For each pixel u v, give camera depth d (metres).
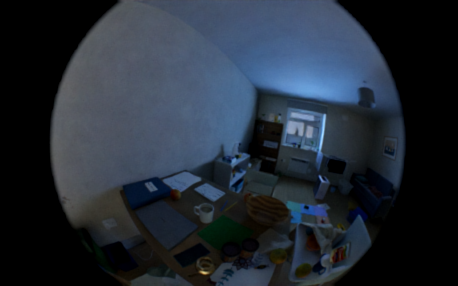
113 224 0.378
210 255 0.310
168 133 0.919
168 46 0.639
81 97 0.180
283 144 3.143
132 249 0.437
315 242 0.292
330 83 1.232
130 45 0.358
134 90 0.553
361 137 1.628
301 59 1.014
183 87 0.942
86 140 0.282
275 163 3.171
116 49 0.276
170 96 0.849
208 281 0.169
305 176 2.729
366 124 1.451
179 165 1.095
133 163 0.650
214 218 0.562
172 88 0.842
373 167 1.094
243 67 1.708
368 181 1.054
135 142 0.653
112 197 0.457
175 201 0.643
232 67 1.595
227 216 0.592
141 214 0.407
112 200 0.451
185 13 0.483
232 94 1.770
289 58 1.101
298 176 2.839
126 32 0.252
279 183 2.526
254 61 1.437
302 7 0.217
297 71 1.367
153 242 0.288
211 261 0.230
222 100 1.558
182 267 0.210
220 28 0.769
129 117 0.575
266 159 3.025
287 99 2.815
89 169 0.301
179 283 0.190
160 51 0.602
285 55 1.065
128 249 0.403
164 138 0.890
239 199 0.781
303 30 0.500
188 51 0.838
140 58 0.488
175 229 0.400
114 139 0.493
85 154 0.276
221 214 0.604
